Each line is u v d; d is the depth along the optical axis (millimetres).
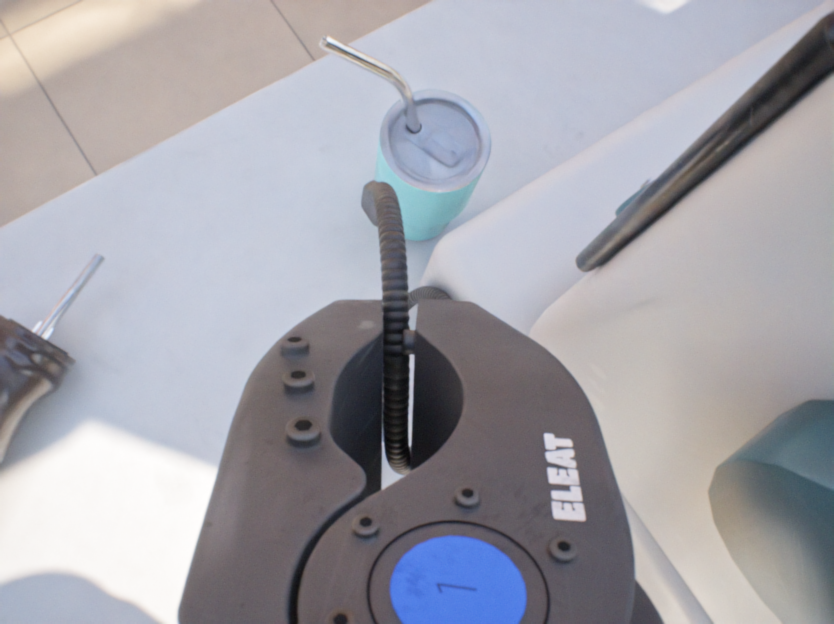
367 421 160
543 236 308
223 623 86
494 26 431
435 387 152
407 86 297
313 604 89
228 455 112
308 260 382
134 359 358
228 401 359
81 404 350
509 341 152
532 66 428
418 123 318
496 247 305
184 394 357
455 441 117
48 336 334
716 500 155
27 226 368
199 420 355
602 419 245
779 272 131
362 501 105
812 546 131
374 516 100
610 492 108
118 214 375
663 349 183
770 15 459
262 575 92
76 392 351
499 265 303
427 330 157
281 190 389
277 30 1314
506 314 298
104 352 357
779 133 121
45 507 336
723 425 178
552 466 112
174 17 1295
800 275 127
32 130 1211
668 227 161
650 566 289
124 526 339
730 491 147
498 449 116
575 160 322
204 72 1276
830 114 107
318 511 103
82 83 1243
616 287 191
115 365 356
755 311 143
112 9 1285
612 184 319
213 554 95
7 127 1207
